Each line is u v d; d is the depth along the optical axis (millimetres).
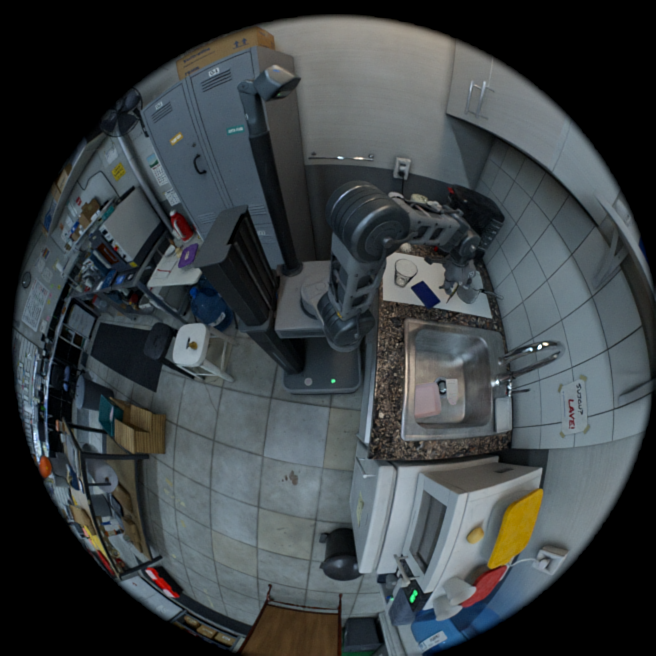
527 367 431
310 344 1320
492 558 145
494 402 549
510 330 610
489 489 277
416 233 262
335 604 669
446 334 665
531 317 485
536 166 246
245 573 805
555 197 233
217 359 1556
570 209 188
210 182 571
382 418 561
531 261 457
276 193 434
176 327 1686
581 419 201
